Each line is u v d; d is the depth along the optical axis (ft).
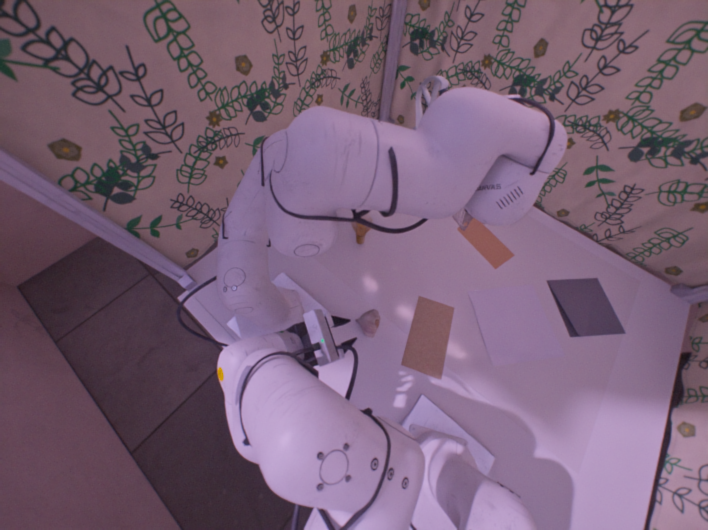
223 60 1.545
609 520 1.641
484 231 2.598
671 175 1.941
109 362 3.969
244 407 0.777
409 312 2.183
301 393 0.658
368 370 1.965
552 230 2.656
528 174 0.849
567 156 2.300
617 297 2.350
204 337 1.733
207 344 4.162
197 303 2.136
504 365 2.030
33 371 3.373
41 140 1.151
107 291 4.471
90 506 2.638
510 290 2.318
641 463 1.788
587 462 1.774
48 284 4.468
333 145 0.580
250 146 2.069
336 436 0.584
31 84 1.043
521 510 0.916
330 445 0.570
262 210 1.266
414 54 2.563
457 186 0.756
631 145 1.956
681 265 2.338
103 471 3.024
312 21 1.816
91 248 4.815
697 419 1.787
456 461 1.338
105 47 1.146
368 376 1.946
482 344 2.095
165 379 3.907
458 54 2.300
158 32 1.232
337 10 1.905
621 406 1.945
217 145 1.810
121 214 1.600
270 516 3.278
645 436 1.863
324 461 0.555
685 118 1.691
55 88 1.102
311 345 1.243
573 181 2.411
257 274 1.286
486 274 2.385
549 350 2.090
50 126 1.146
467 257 2.457
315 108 0.604
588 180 2.300
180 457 3.495
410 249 2.463
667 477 1.729
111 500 2.837
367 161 0.624
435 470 1.379
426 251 2.463
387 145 0.642
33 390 3.166
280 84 1.896
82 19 1.052
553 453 1.784
